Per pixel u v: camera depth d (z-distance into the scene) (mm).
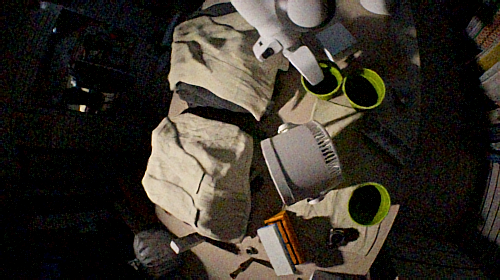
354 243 437
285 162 342
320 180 333
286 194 345
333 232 455
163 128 699
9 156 801
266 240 490
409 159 374
